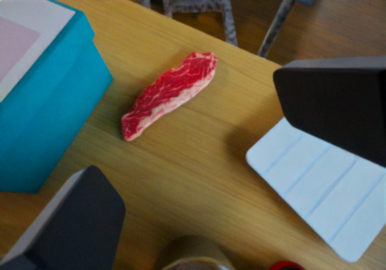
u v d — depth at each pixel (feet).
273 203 0.680
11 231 0.627
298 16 4.348
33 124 0.542
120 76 0.805
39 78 0.492
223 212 0.665
